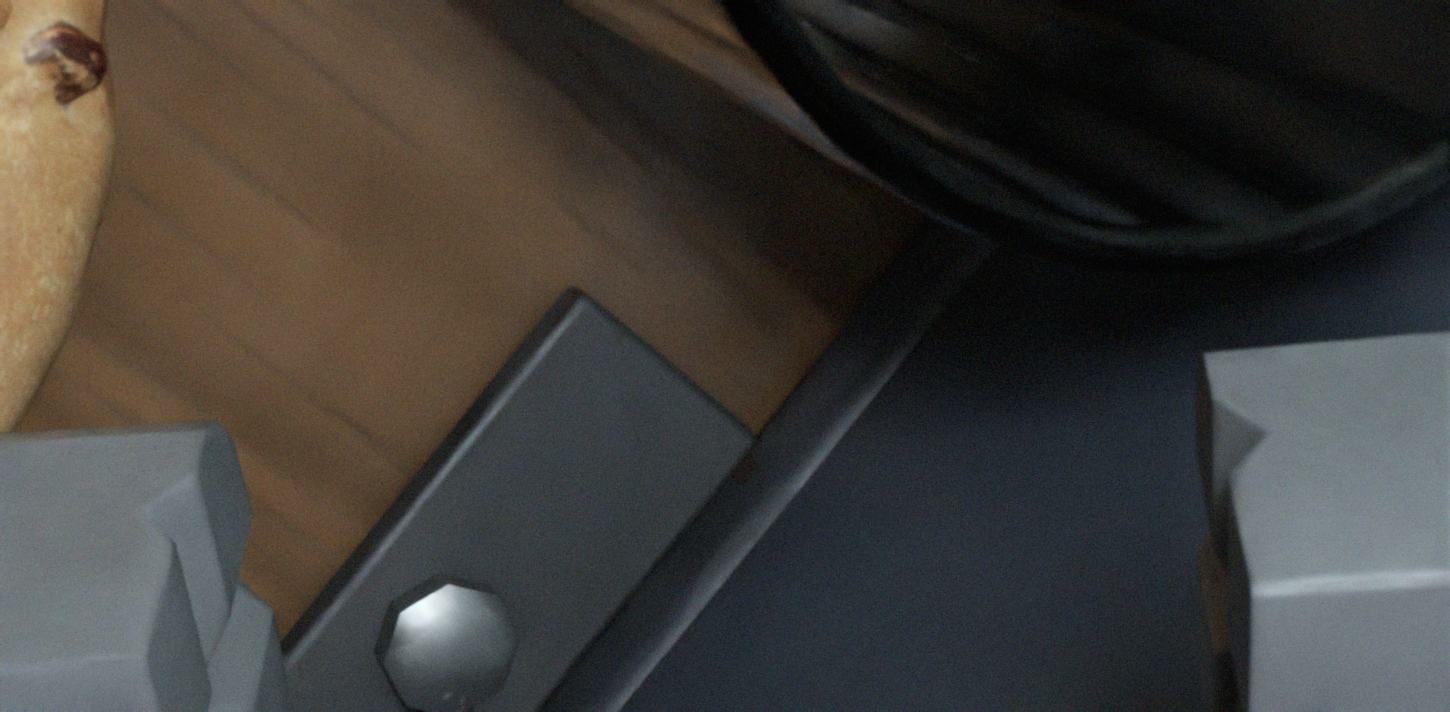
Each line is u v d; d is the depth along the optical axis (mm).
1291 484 102
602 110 260
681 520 271
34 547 112
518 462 265
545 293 265
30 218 224
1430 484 100
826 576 251
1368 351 107
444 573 267
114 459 116
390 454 266
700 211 265
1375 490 100
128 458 116
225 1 249
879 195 269
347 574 266
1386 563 97
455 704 267
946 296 261
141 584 109
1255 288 227
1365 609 97
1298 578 98
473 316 264
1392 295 214
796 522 259
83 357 257
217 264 257
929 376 255
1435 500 99
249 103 253
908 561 244
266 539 266
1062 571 228
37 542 113
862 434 258
